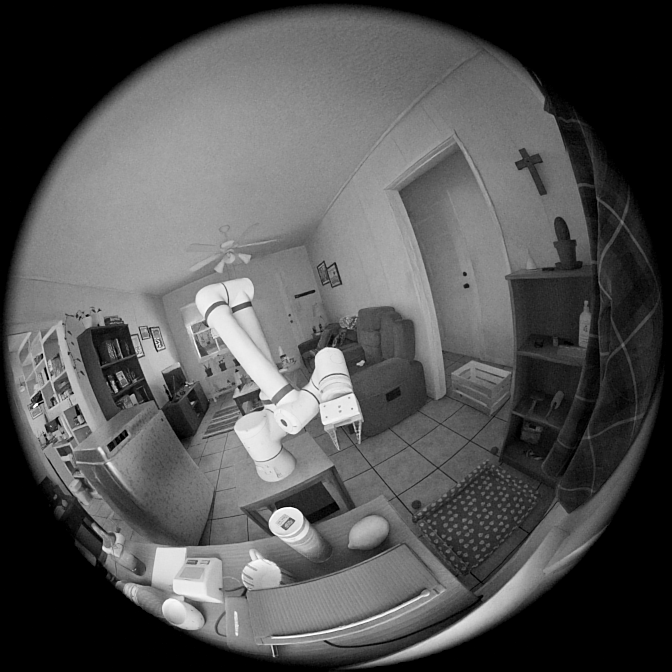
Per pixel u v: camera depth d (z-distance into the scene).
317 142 1.089
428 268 2.578
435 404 1.775
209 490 1.178
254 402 2.800
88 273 0.966
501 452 0.842
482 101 0.328
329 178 1.726
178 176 0.844
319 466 0.782
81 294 0.982
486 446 1.039
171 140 0.505
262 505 0.632
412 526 0.733
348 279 2.851
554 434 0.621
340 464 1.434
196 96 0.306
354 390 1.474
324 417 0.526
